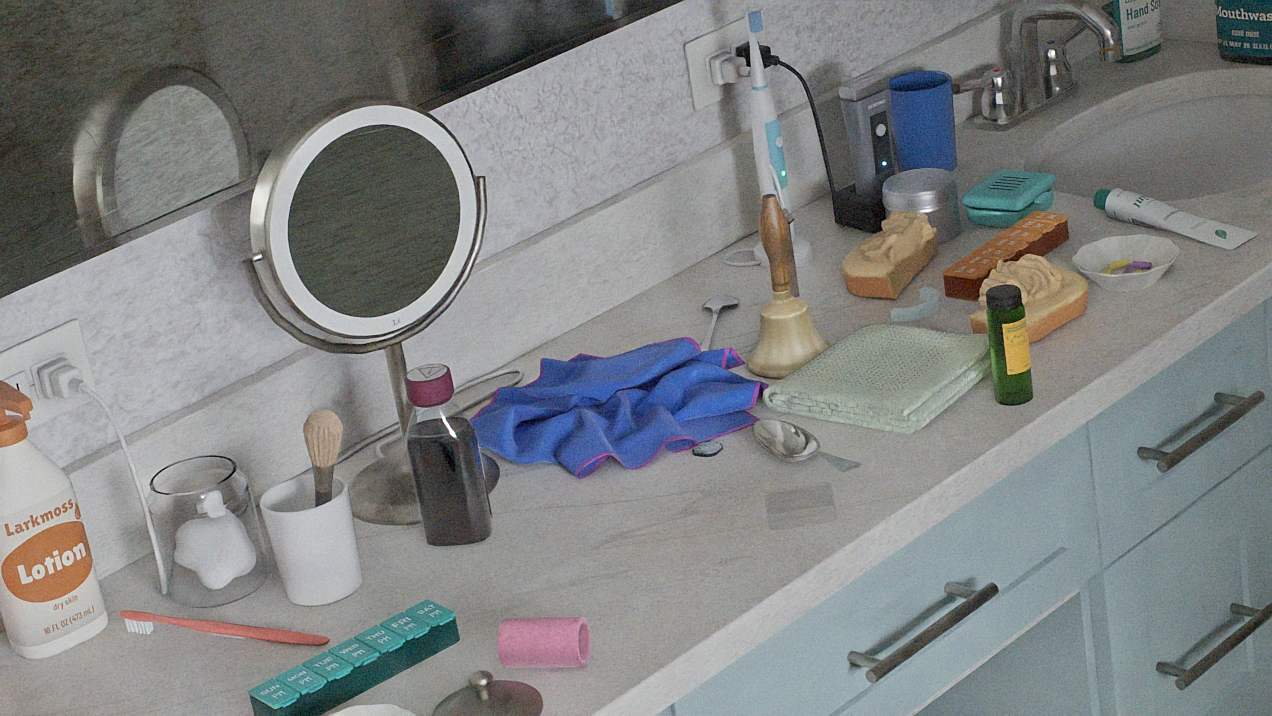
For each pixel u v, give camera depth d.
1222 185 3.029
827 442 2.242
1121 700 2.432
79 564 2.093
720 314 2.544
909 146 2.793
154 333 2.233
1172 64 3.033
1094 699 2.435
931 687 2.211
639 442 2.278
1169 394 2.401
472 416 2.409
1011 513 2.264
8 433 2.038
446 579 2.115
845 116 2.664
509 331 2.504
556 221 2.554
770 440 2.245
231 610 2.123
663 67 2.624
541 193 2.533
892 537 2.100
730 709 2.036
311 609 2.103
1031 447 2.218
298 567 2.091
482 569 2.122
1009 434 2.202
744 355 2.442
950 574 2.215
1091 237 2.580
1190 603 2.505
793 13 2.751
